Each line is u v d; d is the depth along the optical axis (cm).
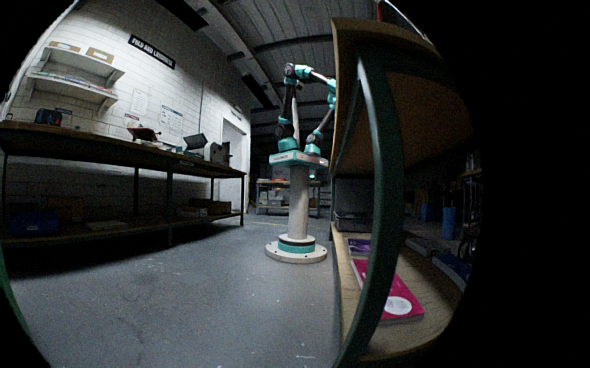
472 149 18.4
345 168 144.7
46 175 101.4
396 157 17.8
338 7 156.8
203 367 36.1
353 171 156.6
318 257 122.5
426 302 22.2
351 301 36.2
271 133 914.6
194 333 51.5
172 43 213.2
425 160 73.5
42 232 64.2
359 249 74.2
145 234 192.1
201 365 36.8
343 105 42.6
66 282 61.4
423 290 28.1
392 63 16.2
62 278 63.2
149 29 169.6
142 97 188.7
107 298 61.6
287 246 136.0
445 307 13.6
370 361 16.4
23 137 45.8
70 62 91.3
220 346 45.9
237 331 54.1
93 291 63.3
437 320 12.4
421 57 11.7
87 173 140.7
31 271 52.3
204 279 96.5
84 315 44.6
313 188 839.6
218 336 51.0
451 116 21.0
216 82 327.6
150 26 169.0
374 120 19.5
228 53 344.3
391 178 18.3
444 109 21.3
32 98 69.7
